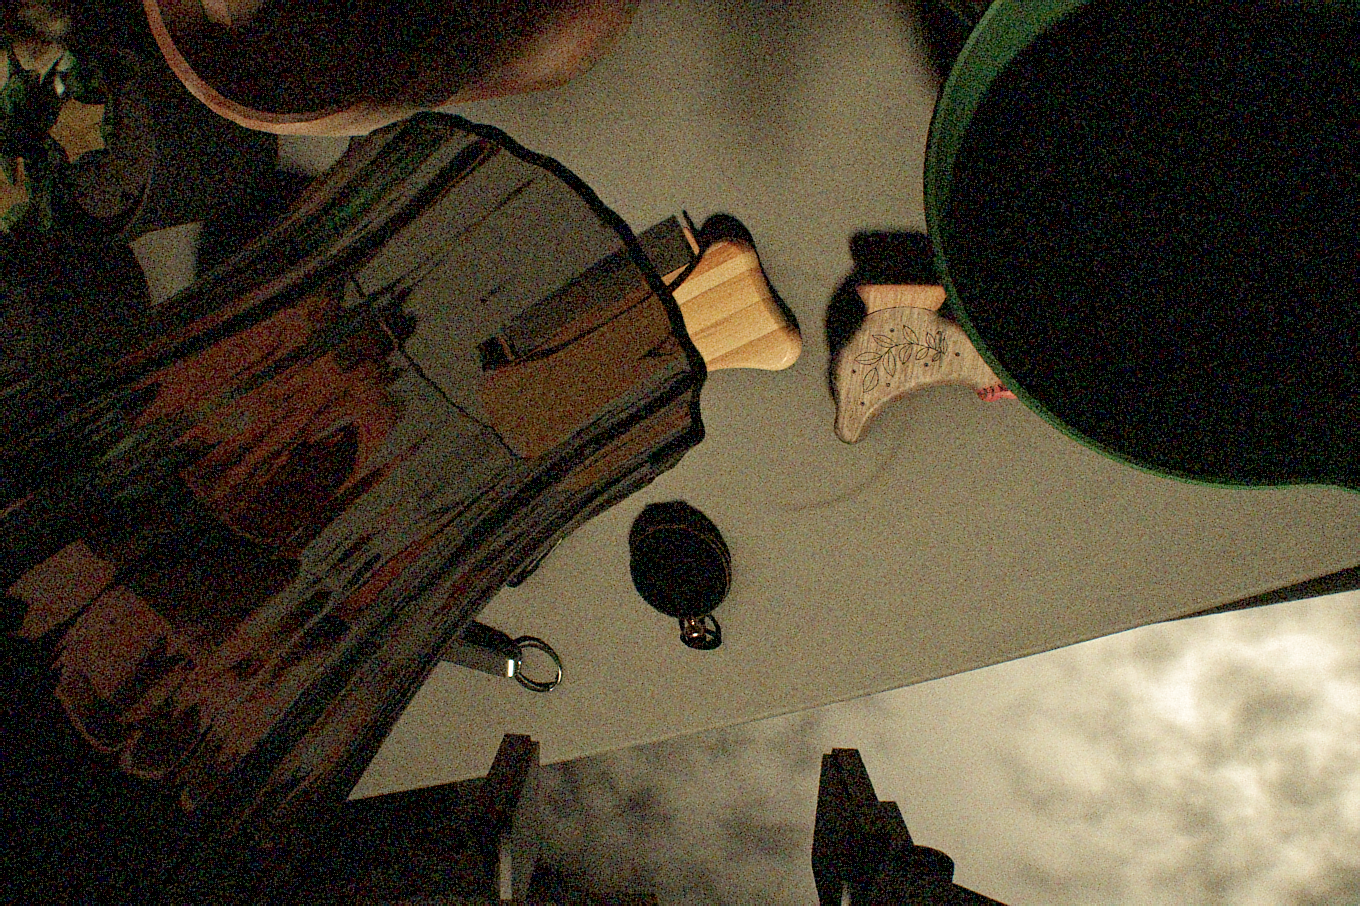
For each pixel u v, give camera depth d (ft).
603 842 2.302
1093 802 1.794
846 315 1.159
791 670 1.307
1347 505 0.985
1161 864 1.767
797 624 1.286
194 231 1.543
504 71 0.992
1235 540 1.043
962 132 0.677
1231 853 1.706
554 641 1.451
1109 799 1.779
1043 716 1.793
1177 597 1.084
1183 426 0.743
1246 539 1.038
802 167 1.134
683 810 2.181
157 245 1.587
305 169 1.420
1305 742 1.606
